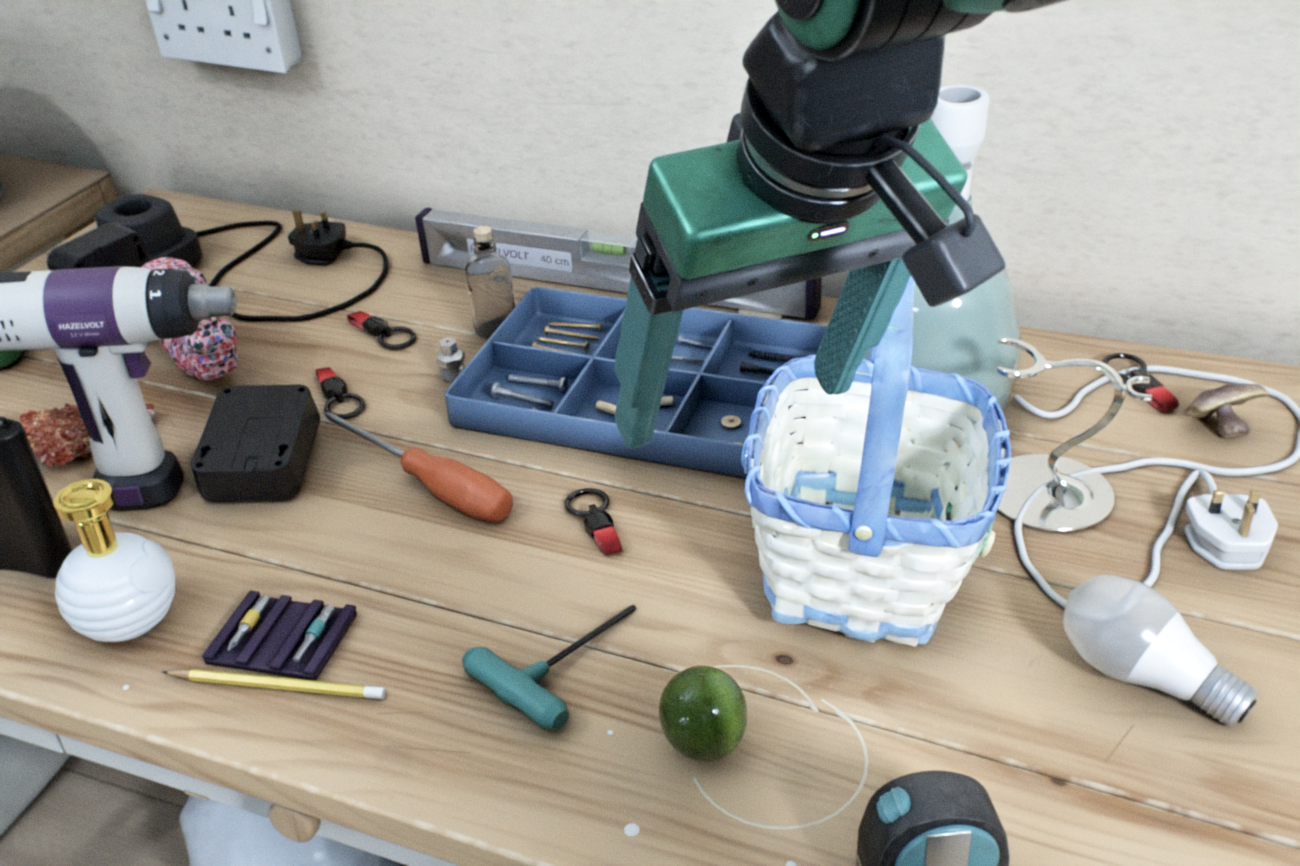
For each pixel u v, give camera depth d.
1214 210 1.079
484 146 1.322
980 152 1.126
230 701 0.859
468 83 1.289
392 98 1.335
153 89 1.455
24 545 0.955
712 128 1.211
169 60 1.423
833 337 0.690
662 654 0.869
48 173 1.518
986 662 0.849
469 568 0.949
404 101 1.331
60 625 0.927
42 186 1.490
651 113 1.227
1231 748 0.787
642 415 0.649
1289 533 0.933
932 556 0.792
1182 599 0.886
